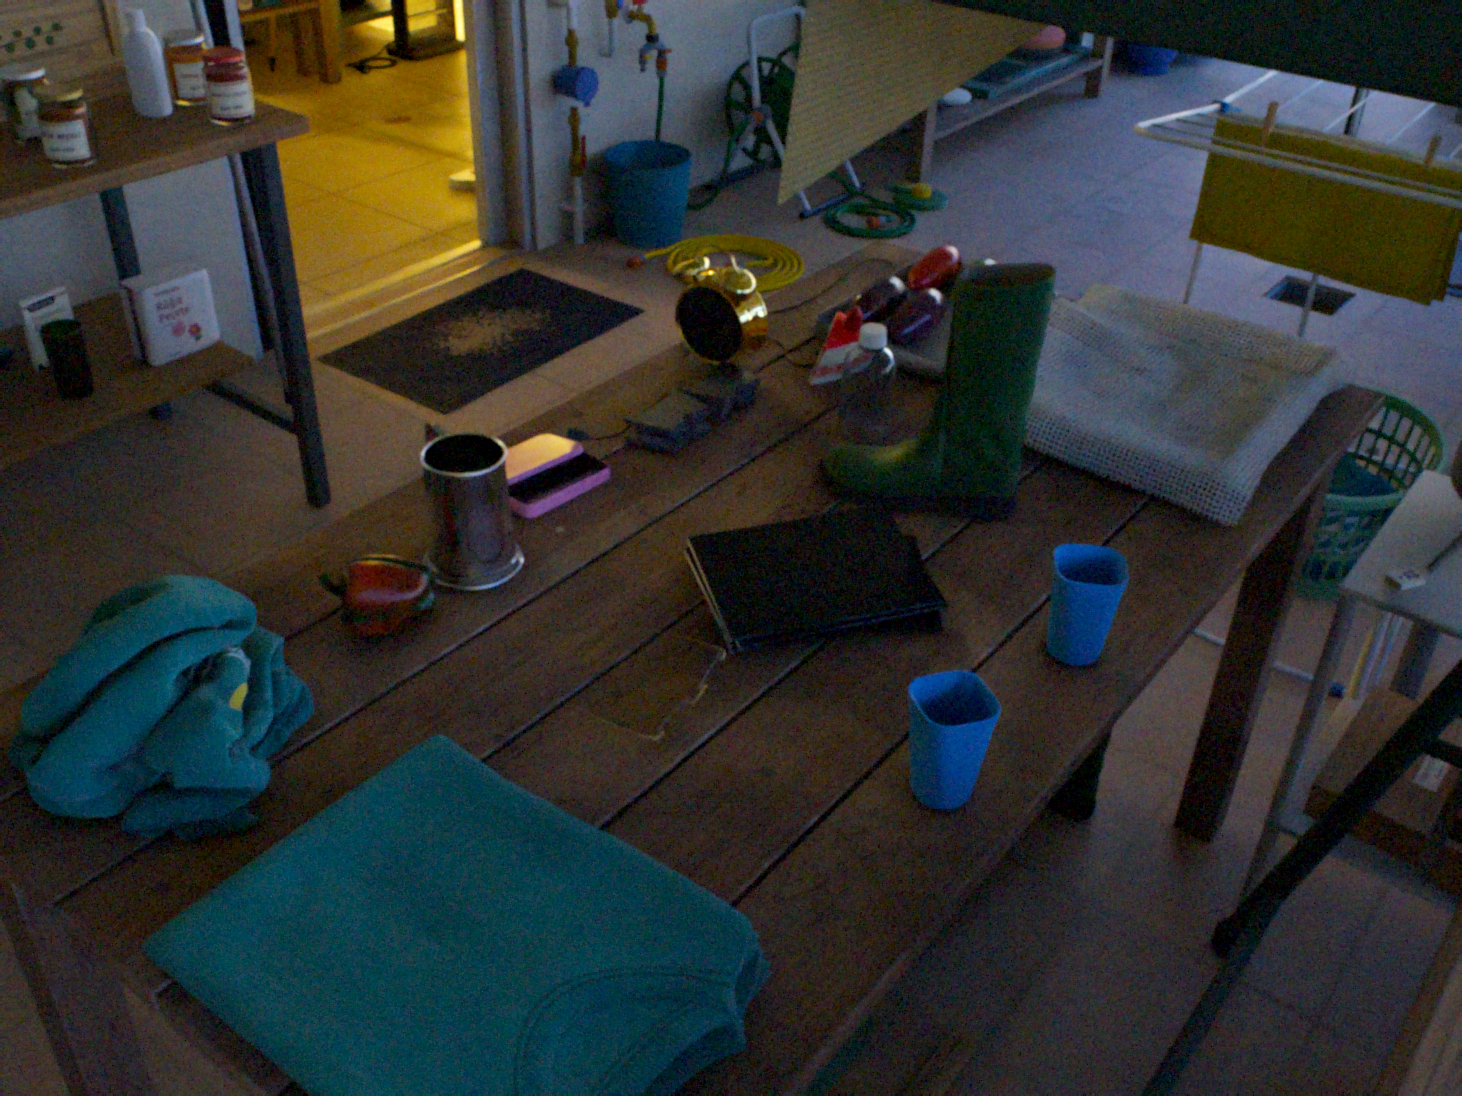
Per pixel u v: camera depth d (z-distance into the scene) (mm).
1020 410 1426
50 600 2565
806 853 1092
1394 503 2534
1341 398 1759
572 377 3356
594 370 3389
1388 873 1821
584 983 940
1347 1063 1828
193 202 3066
